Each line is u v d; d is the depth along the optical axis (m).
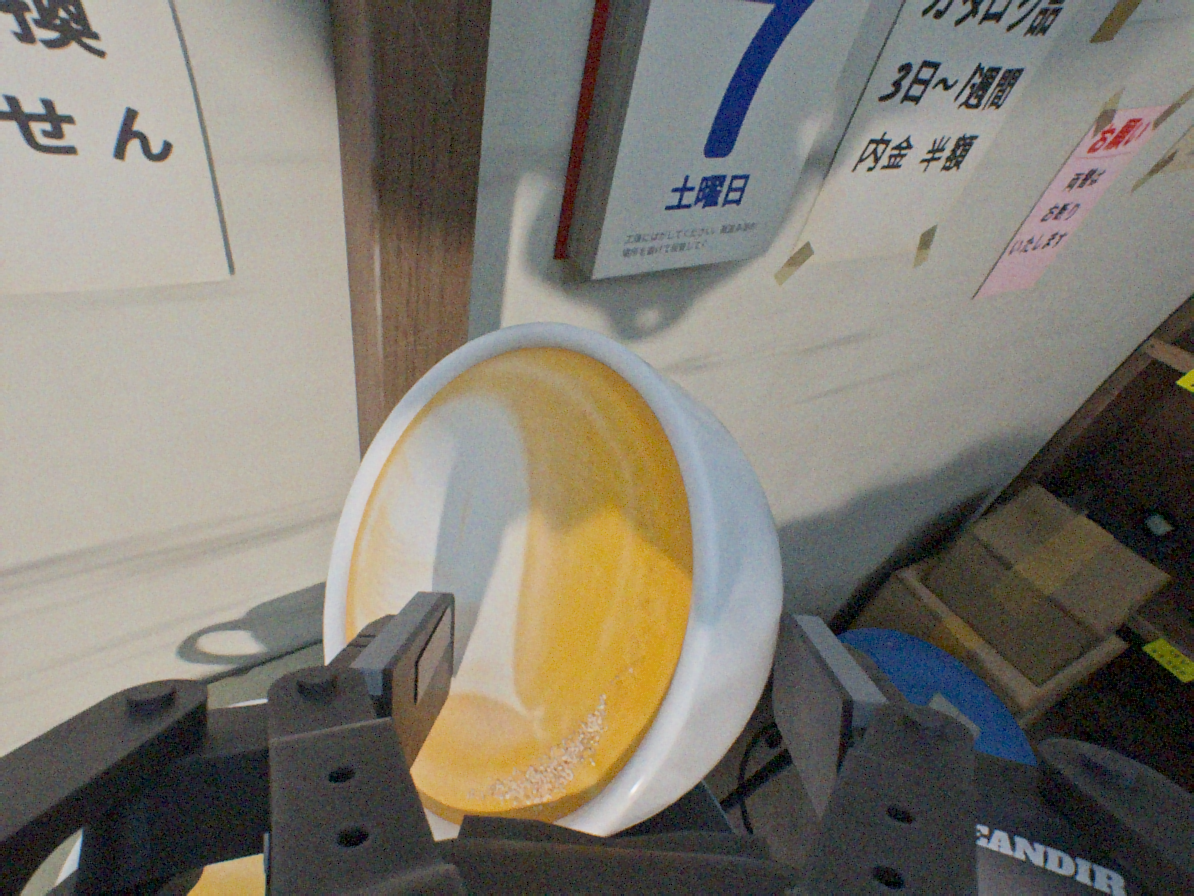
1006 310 0.647
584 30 0.250
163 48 0.192
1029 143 0.466
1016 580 0.919
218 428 0.283
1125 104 0.497
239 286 0.247
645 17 0.232
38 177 0.197
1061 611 0.883
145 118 0.199
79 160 0.199
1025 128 0.450
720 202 0.309
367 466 0.169
